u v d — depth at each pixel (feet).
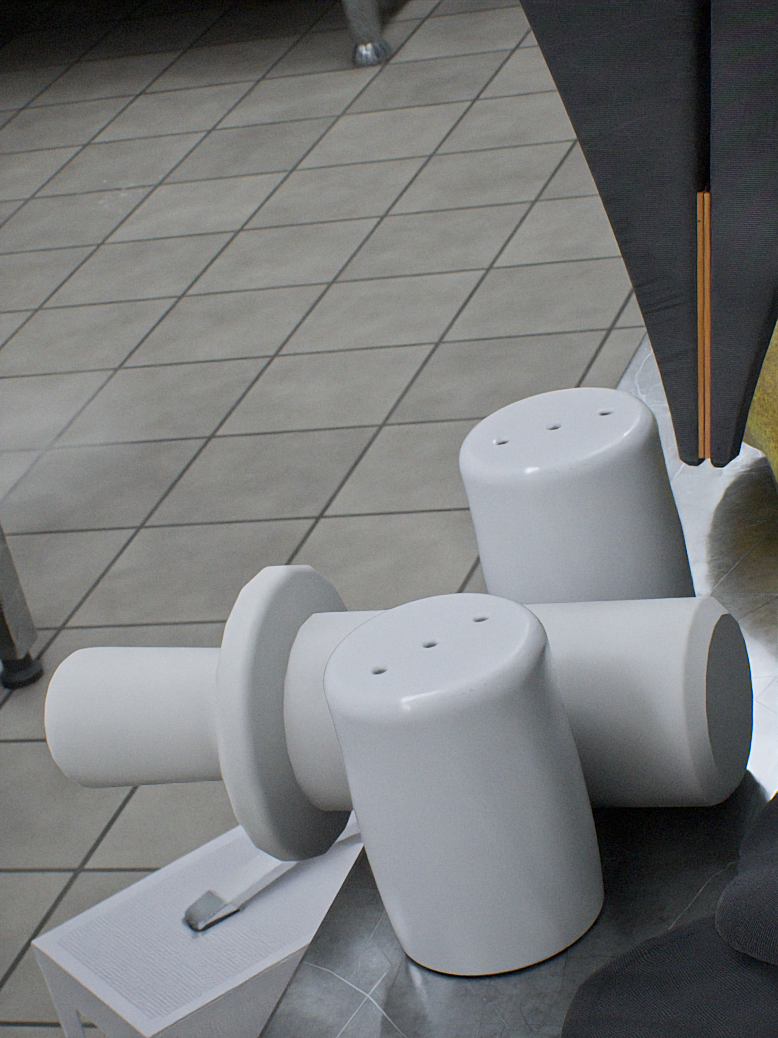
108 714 2.242
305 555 9.030
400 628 1.995
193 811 7.786
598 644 2.080
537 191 11.489
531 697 1.929
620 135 1.765
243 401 10.259
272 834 2.169
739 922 1.921
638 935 2.003
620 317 10.147
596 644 2.080
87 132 13.636
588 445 2.189
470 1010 1.970
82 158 13.286
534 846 1.957
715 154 1.749
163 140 13.245
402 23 14.043
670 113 1.750
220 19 14.878
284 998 2.034
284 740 2.159
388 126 12.665
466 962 1.996
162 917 6.012
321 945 2.083
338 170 12.288
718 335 1.783
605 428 2.209
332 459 9.634
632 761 2.065
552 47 1.764
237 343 10.772
